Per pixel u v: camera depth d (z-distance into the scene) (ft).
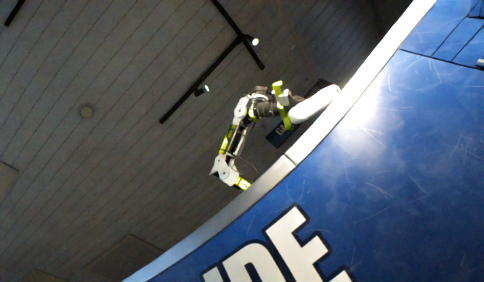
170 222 8.691
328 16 3.856
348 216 0.588
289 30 4.393
